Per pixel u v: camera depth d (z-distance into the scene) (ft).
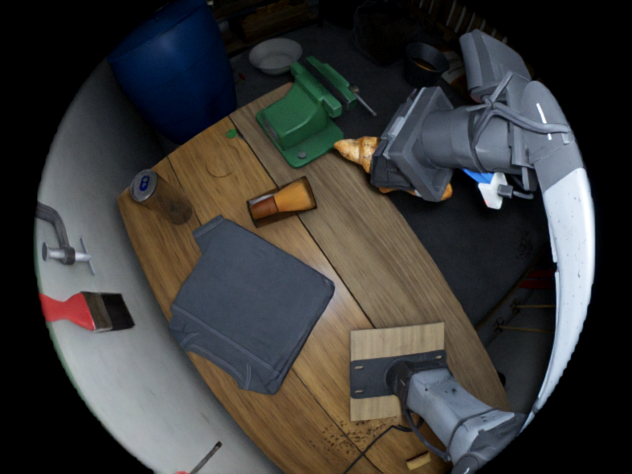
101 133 2.080
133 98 2.838
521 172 0.569
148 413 0.936
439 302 1.713
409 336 1.641
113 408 0.716
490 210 4.778
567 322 0.297
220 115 4.032
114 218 1.774
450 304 1.710
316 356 1.656
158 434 0.874
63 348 0.609
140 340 1.311
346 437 1.547
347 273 1.749
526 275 4.378
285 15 4.837
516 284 4.401
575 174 0.270
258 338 1.652
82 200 1.359
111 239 1.589
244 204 1.829
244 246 1.752
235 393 1.602
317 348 1.665
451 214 4.753
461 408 0.740
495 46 0.449
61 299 0.782
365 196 1.839
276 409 1.585
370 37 4.700
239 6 4.024
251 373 1.623
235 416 1.569
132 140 3.167
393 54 4.935
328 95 1.524
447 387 0.949
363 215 1.816
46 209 0.679
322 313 1.673
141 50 2.007
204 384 1.668
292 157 1.839
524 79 0.413
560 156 0.333
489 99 0.470
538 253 4.581
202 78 3.060
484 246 4.648
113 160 2.211
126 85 2.526
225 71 3.449
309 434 1.550
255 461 1.409
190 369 1.640
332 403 1.597
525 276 4.374
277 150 1.899
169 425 1.011
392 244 1.782
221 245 1.739
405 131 0.789
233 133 1.921
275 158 1.888
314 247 1.779
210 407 1.513
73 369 0.601
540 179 0.421
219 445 0.927
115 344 1.060
